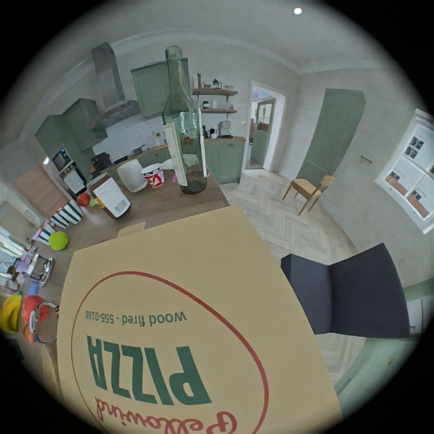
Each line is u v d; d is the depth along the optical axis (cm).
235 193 172.2
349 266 28.3
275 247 100.2
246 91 93.1
